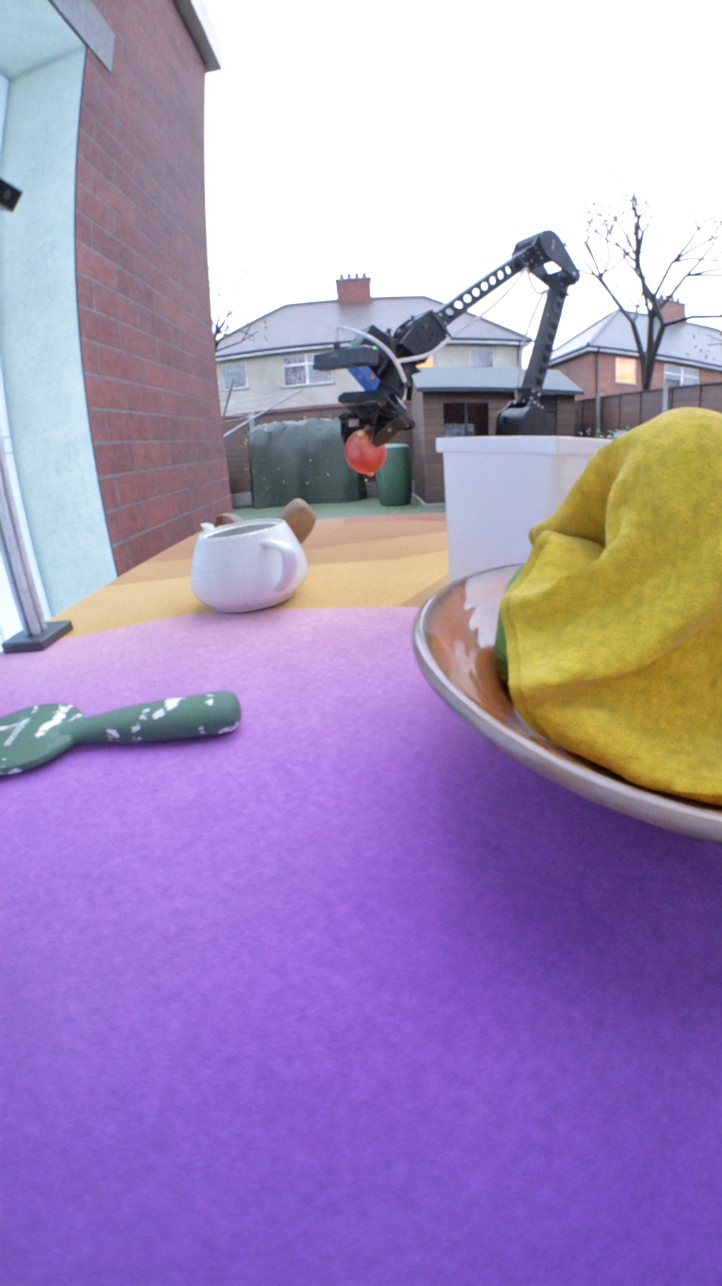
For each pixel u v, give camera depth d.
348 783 0.226
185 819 0.204
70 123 0.497
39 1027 0.105
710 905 0.137
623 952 0.129
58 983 0.122
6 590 0.838
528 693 0.180
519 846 0.180
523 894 0.158
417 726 0.268
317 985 0.130
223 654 0.377
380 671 0.334
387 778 0.228
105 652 0.397
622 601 0.179
